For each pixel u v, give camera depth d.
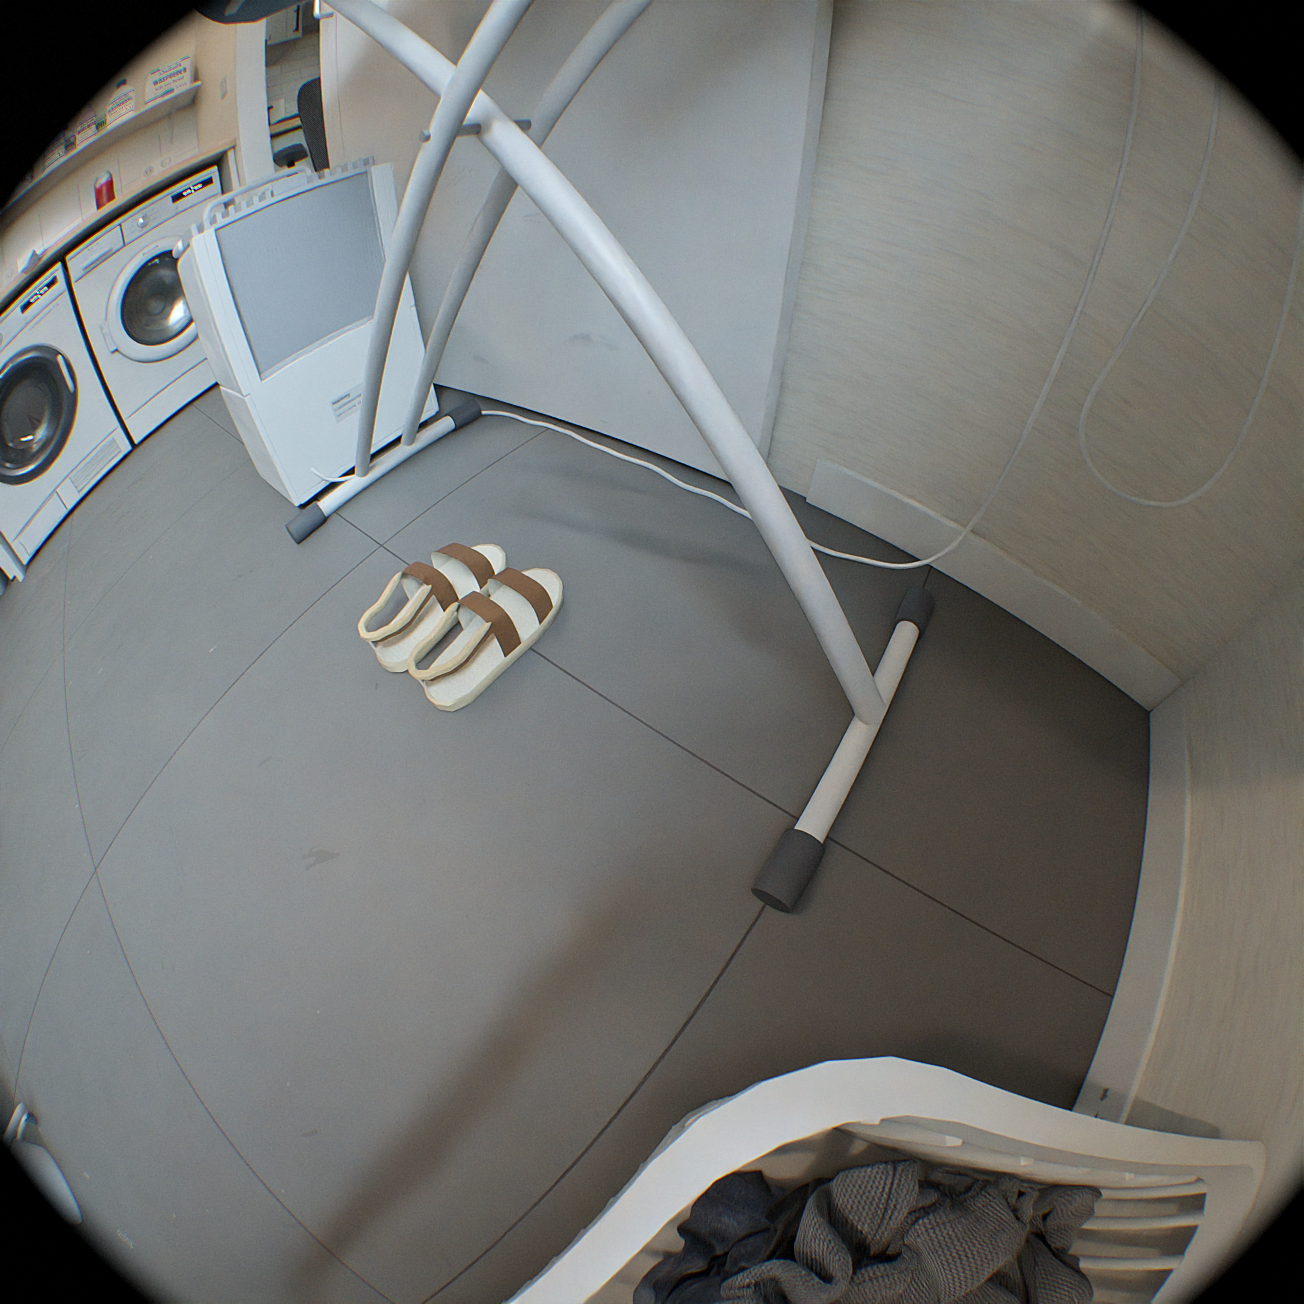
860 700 0.403
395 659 0.457
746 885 0.371
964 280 0.325
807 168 0.292
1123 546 0.392
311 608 0.511
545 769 0.419
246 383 0.418
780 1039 0.303
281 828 0.366
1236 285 0.121
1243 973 0.148
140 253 0.474
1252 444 0.206
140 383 0.790
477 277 0.571
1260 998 0.114
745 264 0.396
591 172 0.373
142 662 0.455
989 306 0.329
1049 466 0.402
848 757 0.401
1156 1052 0.191
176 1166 0.128
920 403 0.453
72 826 0.305
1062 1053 0.267
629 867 0.376
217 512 0.637
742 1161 0.086
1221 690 0.332
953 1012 0.305
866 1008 0.314
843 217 0.342
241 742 0.409
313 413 0.536
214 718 0.421
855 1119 0.091
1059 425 0.365
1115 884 0.352
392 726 0.433
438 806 0.394
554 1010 0.311
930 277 0.344
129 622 0.496
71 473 0.682
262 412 0.464
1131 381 0.278
